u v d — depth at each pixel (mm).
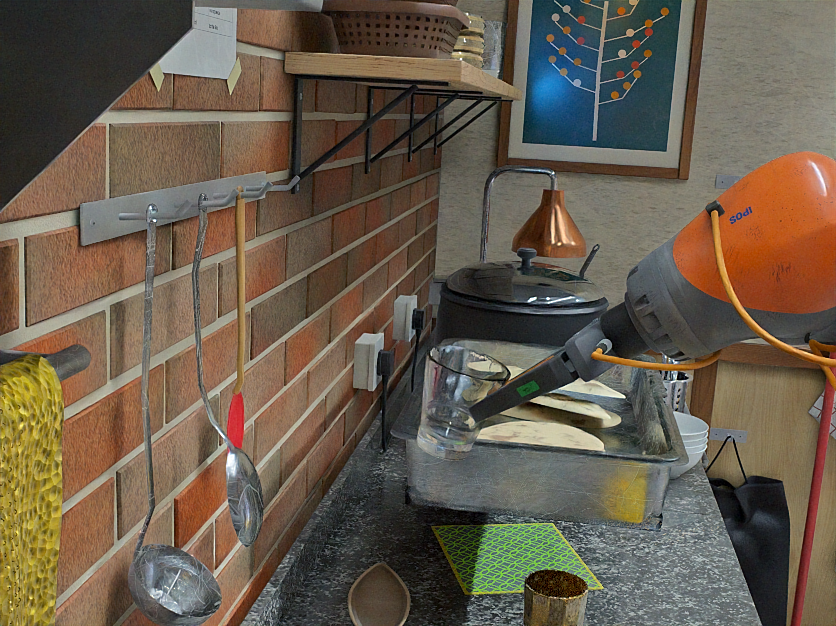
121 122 780
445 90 1659
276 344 1272
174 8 473
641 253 2696
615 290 2726
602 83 2614
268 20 1114
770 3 2527
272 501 1315
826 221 772
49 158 496
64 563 739
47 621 545
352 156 1611
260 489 934
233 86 1013
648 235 2684
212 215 990
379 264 1949
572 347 873
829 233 772
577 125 2644
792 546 2782
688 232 853
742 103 2584
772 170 814
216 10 948
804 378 2690
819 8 2512
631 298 873
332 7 1202
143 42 478
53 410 529
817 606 2804
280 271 1249
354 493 1670
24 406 502
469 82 1248
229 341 1076
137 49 479
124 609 855
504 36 2400
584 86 2623
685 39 2562
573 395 1607
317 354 1484
